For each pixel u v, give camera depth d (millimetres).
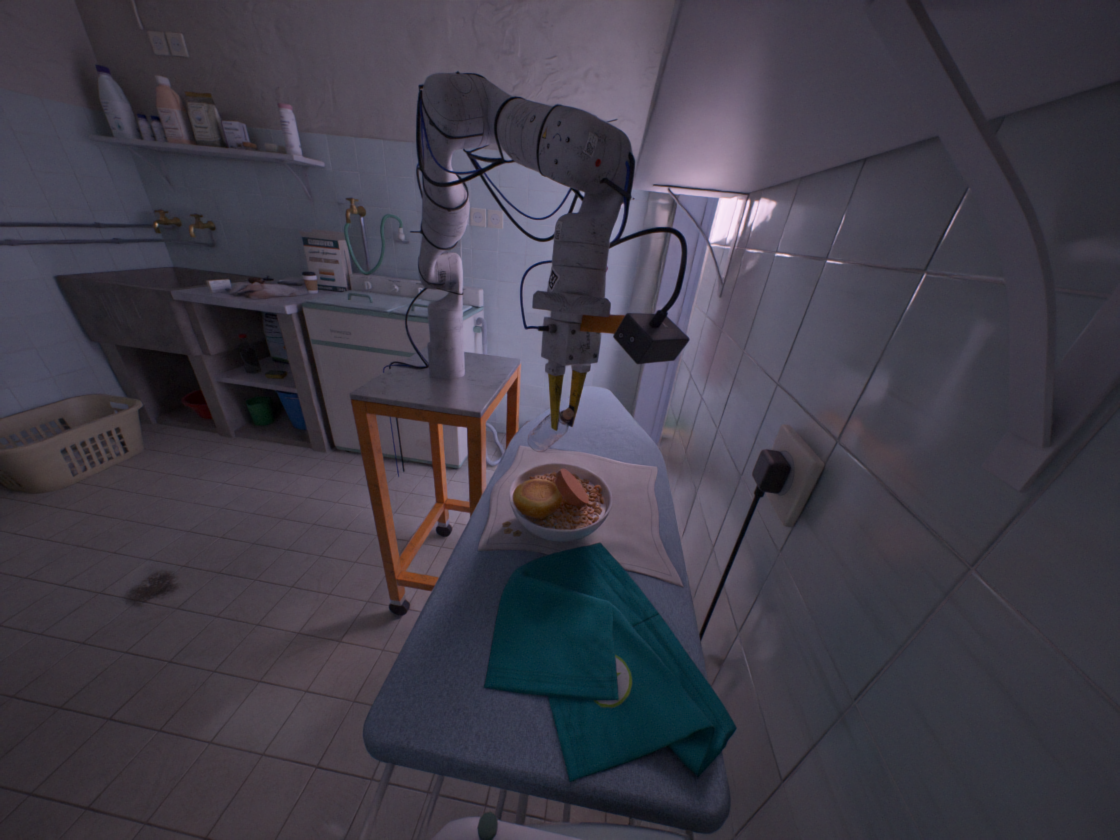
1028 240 150
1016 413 192
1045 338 163
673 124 320
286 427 2282
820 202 446
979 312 236
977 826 197
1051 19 140
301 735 1011
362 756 985
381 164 1901
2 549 1418
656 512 666
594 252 432
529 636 442
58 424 1873
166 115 1804
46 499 1654
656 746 355
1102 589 164
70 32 1768
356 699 1097
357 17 1654
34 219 1737
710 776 345
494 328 2217
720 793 335
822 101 238
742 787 430
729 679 501
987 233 238
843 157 368
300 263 2195
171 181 2079
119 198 2019
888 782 251
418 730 355
